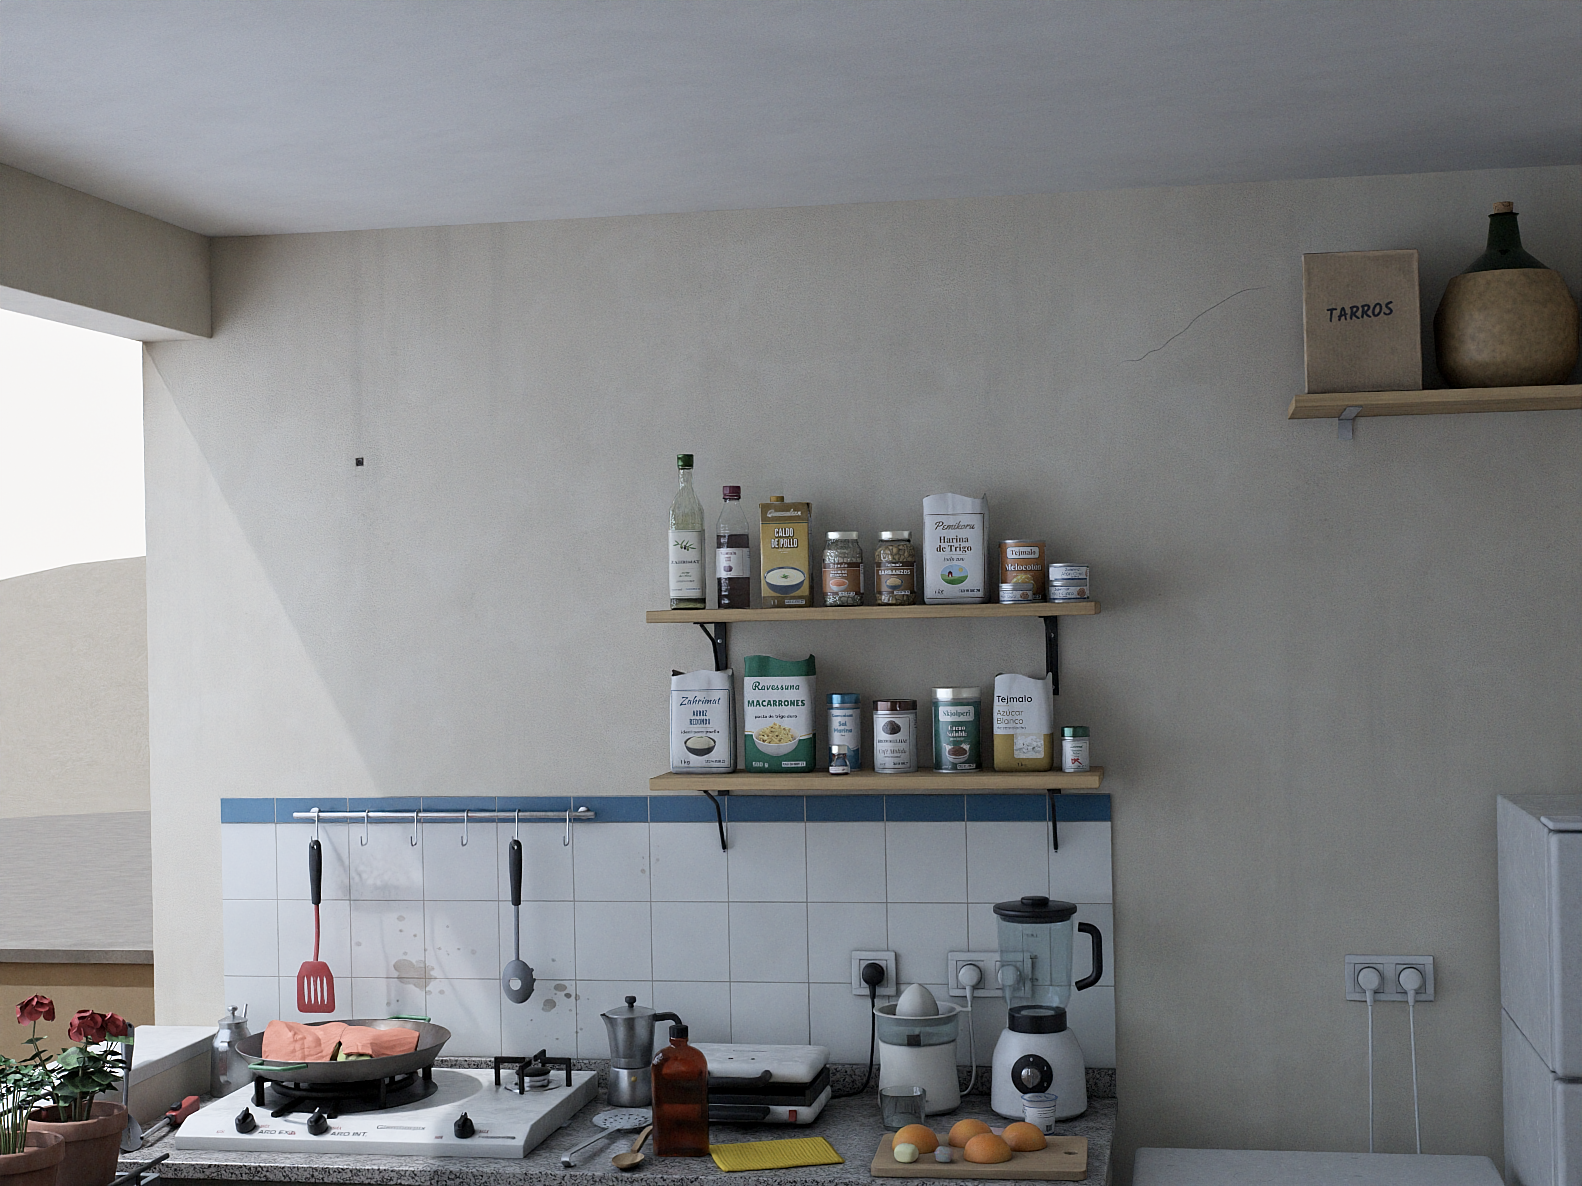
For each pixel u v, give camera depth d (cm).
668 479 412.0
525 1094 387.5
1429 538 387.1
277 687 426.2
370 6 265.8
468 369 419.1
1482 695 385.4
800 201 402.6
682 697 398.2
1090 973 397.0
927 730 403.2
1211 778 393.9
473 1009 418.1
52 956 822.8
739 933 408.7
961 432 402.1
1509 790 384.6
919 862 402.6
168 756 430.3
